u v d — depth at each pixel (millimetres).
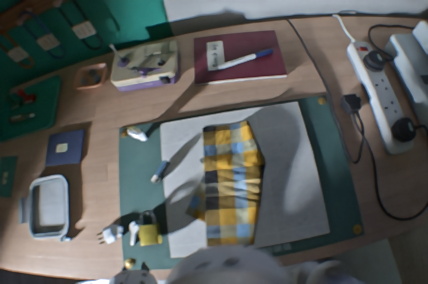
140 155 459
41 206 445
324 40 516
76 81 543
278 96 473
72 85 559
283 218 383
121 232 405
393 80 457
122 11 484
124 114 501
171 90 508
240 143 435
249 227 378
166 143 458
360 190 385
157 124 479
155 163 449
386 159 398
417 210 352
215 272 79
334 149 417
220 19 560
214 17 551
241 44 522
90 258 396
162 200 422
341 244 357
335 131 429
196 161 438
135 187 436
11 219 442
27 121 536
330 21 538
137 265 382
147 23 536
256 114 458
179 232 395
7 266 399
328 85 470
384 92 412
